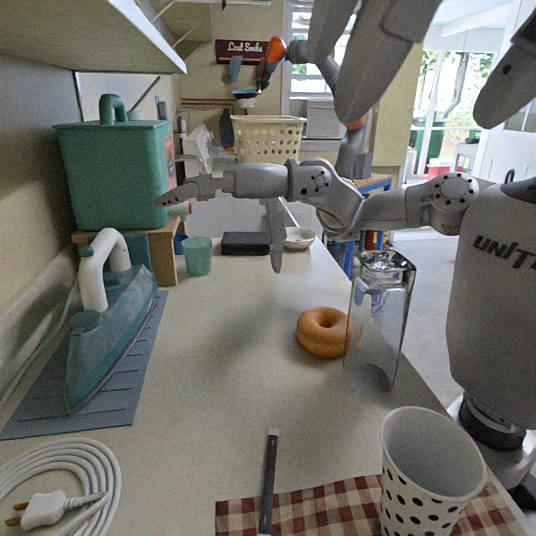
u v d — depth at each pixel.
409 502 0.240
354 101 0.117
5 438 0.366
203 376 0.457
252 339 0.531
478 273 0.453
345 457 0.354
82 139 0.564
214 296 0.649
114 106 0.608
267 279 0.715
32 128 0.561
